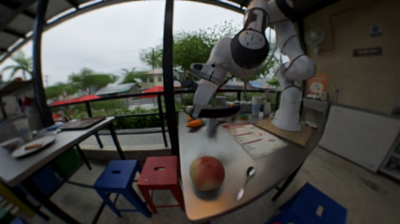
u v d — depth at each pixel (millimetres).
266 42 151
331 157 595
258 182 162
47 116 417
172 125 879
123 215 366
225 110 313
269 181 157
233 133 420
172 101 826
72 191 323
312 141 248
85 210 256
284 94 372
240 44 164
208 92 221
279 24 261
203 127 506
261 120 535
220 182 144
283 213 208
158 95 936
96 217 212
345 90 621
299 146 246
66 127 358
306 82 1390
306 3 647
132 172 452
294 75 304
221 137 394
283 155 228
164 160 596
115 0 742
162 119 1007
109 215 320
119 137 1571
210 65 269
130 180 401
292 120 347
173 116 861
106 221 269
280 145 279
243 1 1139
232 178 188
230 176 195
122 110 2064
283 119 382
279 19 237
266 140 331
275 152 251
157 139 1639
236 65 230
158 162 570
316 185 413
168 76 764
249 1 1116
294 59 274
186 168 229
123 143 1386
